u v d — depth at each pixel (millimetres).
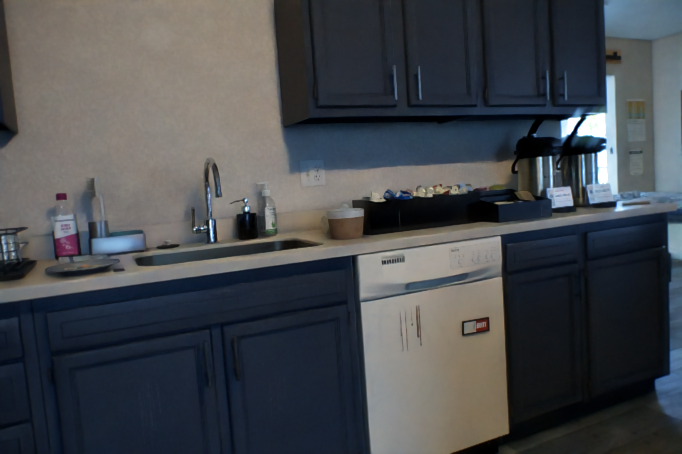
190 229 2062
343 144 2343
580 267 2154
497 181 2727
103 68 1918
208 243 1996
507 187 2758
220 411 1544
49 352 1347
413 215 1969
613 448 2029
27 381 1319
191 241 2066
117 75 1939
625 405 2381
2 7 1740
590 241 2146
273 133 2204
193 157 2070
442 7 2156
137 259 1811
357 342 1747
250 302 1546
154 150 2007
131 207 1981
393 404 1757
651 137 5835
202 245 1962
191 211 1930
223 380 1544
